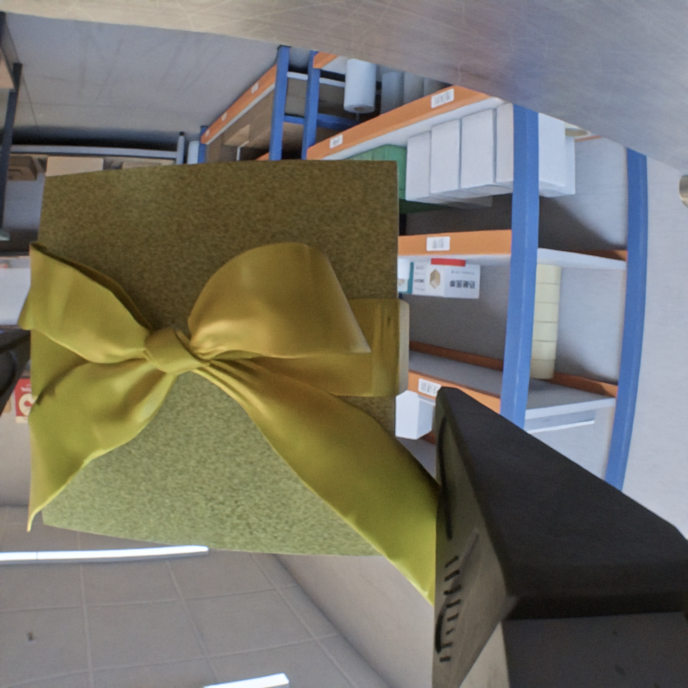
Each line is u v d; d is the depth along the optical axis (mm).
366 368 89
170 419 90
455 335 1999
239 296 72
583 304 1476
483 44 270
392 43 281
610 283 1389
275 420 84
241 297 72
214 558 3556
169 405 90
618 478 1302
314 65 2022
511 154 1207
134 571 3209
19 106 2632
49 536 3447
